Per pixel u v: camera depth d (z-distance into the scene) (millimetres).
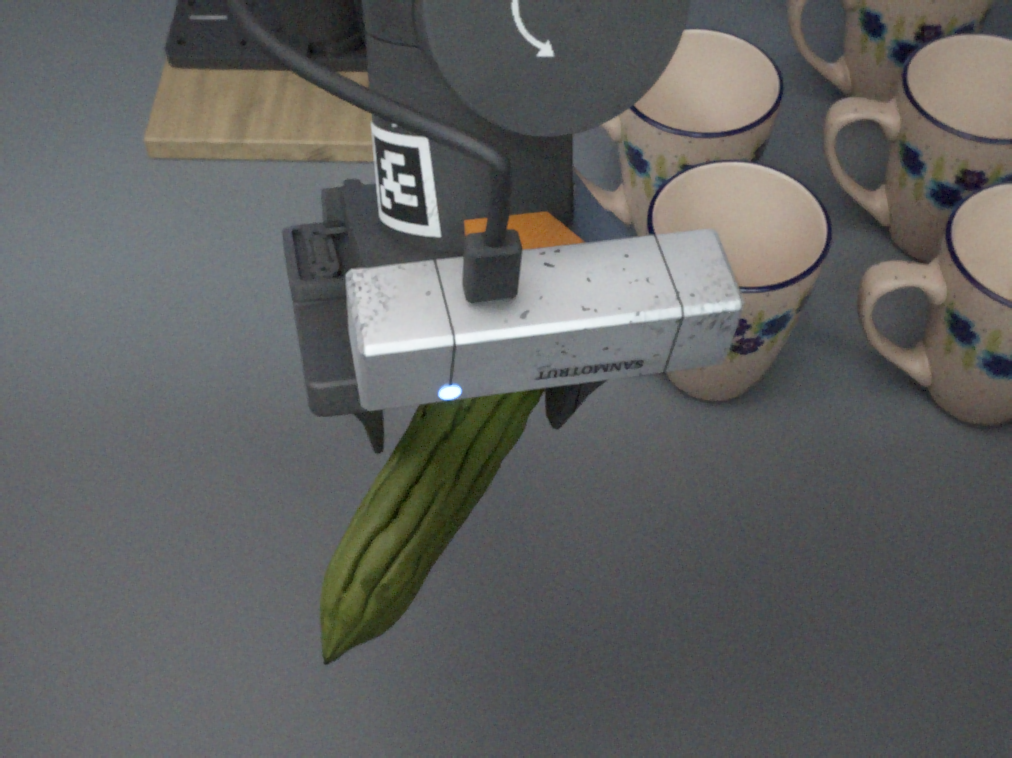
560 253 304
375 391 297
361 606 423
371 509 437
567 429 689
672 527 652
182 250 768
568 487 666
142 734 586
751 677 603
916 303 742
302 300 384
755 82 714
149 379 709
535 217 335
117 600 627
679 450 680
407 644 613
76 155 817
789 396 702
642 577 635
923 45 704
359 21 804
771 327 626
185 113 815
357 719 590
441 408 449
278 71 840
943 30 752
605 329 295
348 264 400
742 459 677
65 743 584
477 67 267
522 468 673
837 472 672
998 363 625
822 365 715
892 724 589
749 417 693
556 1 264
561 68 271
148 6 909
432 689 599
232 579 634
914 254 753
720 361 316
